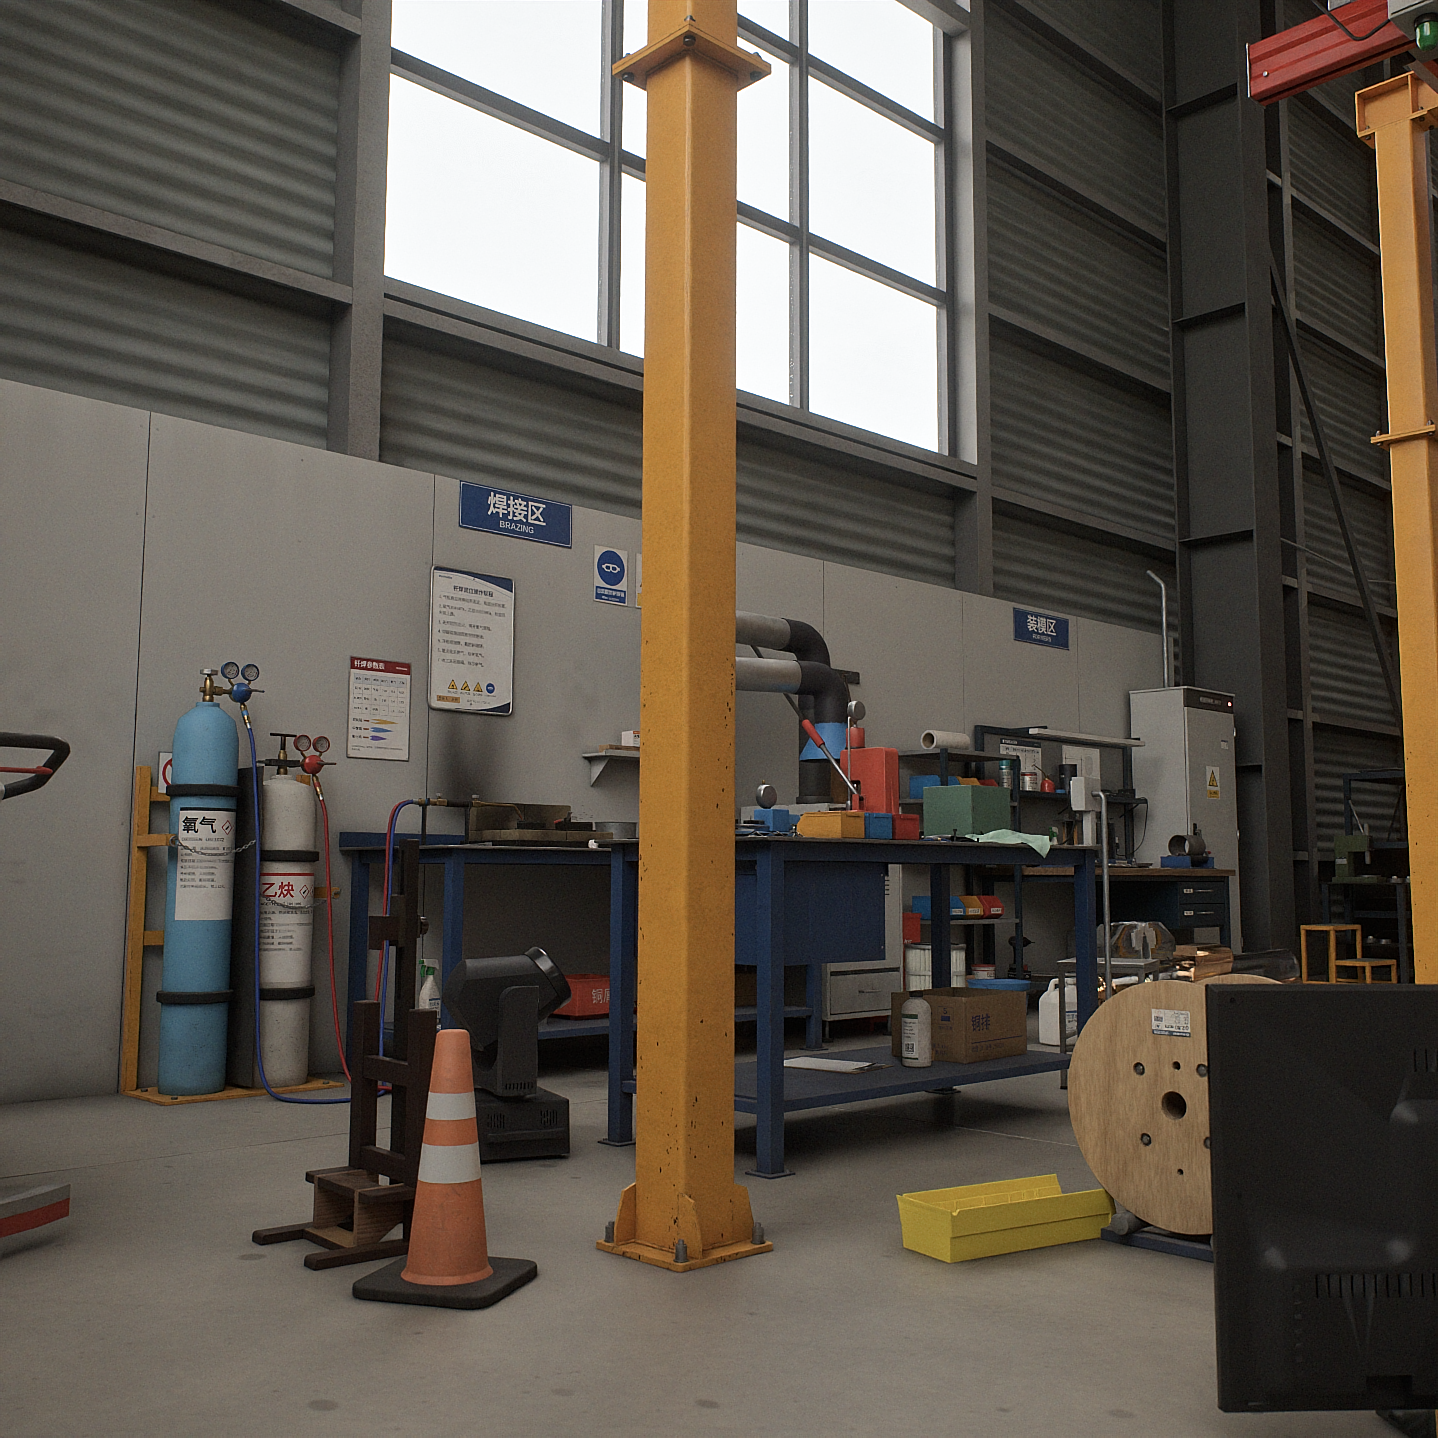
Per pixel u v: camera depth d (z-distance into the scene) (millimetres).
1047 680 9143
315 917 5614
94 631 5121
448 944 5162
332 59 6191
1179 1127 2981
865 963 6862
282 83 6021
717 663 3074
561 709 6505
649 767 3069
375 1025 3197
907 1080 4151
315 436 6029
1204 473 10496
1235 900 9671
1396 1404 1965
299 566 5681
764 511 7802
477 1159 2730
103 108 5520
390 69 6177
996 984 6756
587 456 7019
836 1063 4483
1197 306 10641
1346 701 12605
